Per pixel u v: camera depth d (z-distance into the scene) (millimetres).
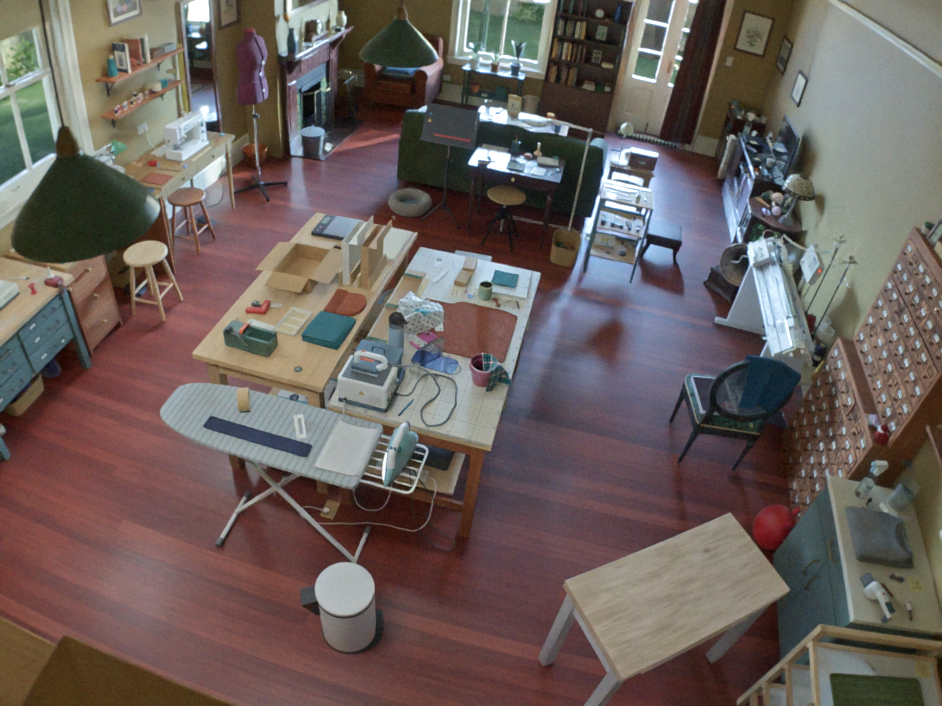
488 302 3753
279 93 6277
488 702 2780
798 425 4044
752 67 7369
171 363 4200
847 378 3471
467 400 3129
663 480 3912
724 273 5436
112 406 3843
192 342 4382
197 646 2793
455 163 6042
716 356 4918
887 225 3803
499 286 3854
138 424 3764
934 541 2622
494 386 3224
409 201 6138
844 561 2604
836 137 4942
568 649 3020
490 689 2829
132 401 3898
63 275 3592
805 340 4057
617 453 4045
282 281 3384
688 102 7790
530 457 3946
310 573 3182
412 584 3208
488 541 3457
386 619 3044
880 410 3173
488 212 6236
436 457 3430
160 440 3696
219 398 2843
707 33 7183
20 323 3242
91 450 3560
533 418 4201
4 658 767
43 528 3112
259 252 5310
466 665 2909
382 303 4728
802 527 3162
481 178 5463
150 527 3241
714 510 3767
